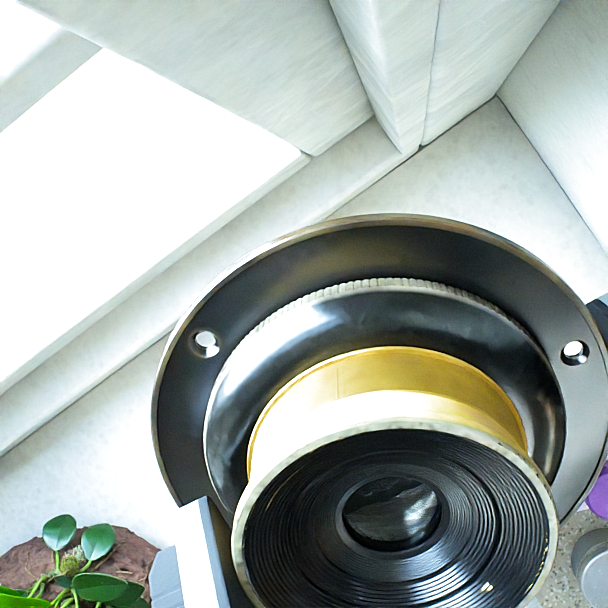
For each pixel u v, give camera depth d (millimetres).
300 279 145
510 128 472
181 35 152
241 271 144
